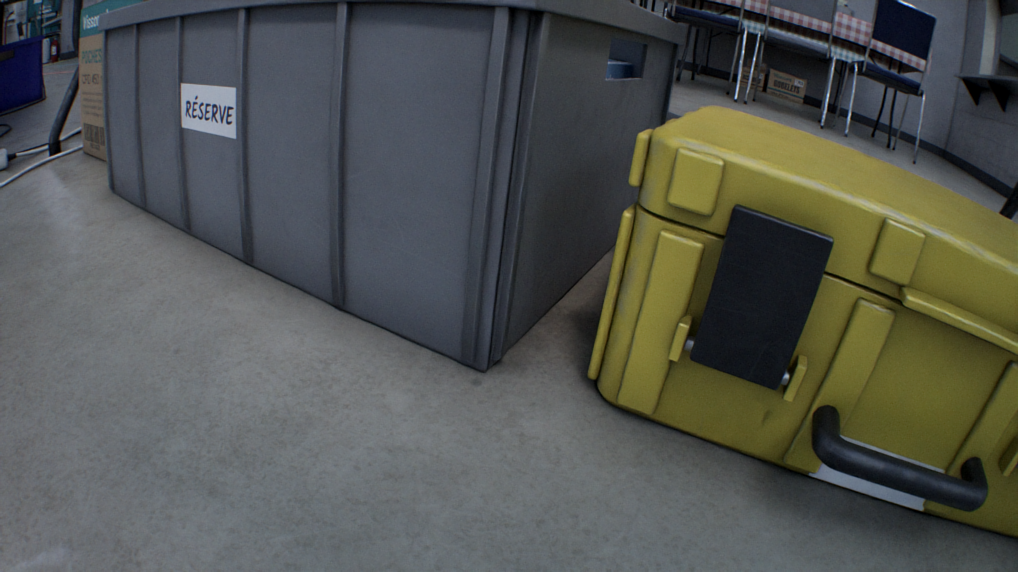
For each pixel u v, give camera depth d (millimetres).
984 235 212
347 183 326
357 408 288
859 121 4820
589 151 376
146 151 449
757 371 245
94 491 191
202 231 434
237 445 245
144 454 222
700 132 267
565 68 293
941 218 215
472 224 288
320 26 292
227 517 205
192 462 228
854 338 225
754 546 225
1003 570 180
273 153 350
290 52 311
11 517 153
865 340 222
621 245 282
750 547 224
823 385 241
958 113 4003
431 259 316
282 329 343
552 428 294
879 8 2023
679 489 259
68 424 221
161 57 387
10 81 1204
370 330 357
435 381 319
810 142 346
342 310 374
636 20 363
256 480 229
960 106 3944
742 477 269
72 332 292
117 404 247
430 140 286
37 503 169
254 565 187
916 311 208
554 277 391
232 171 382
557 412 307
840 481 256
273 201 368
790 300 225
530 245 330
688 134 253
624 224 277
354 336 348
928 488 191
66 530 164
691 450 287
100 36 554
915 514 236
